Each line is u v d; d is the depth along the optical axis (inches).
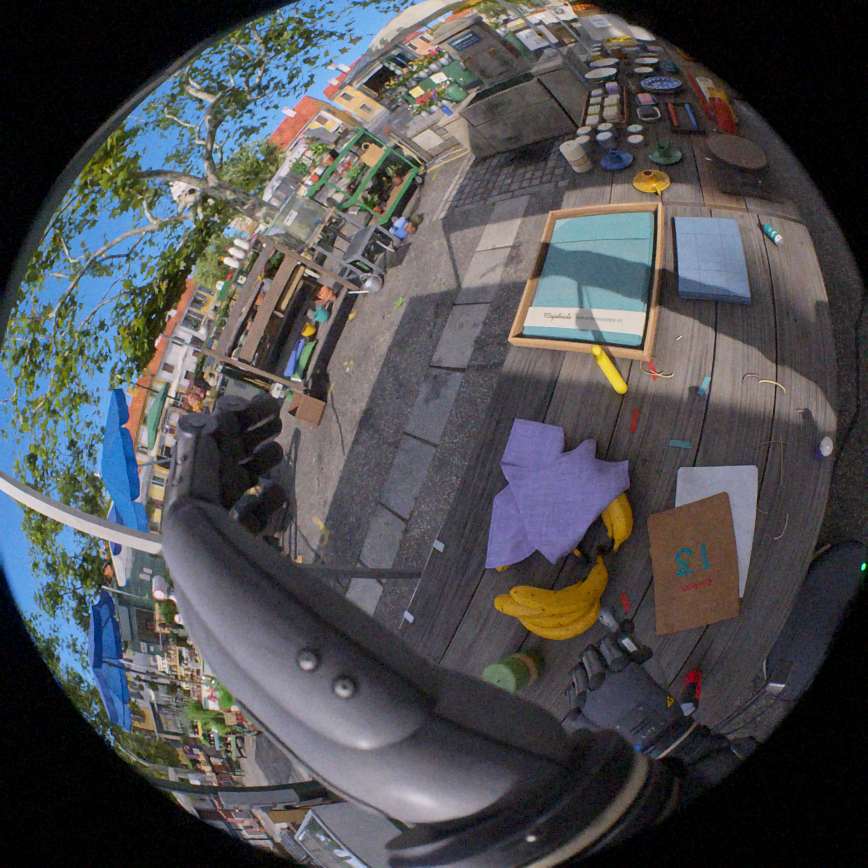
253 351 108.55
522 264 74.85
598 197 27.71
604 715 6.78
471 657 22.83
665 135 21.39
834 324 20.28
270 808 18.60
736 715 3.74
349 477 100.25
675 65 15.35
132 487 82.46
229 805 14.23
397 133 122.74
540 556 22.07
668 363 18.95
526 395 26.80
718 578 12.97
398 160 151.20
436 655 25.04
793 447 11.21
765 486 12.34
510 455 26.27
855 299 14.00
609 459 20.63
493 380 71.74
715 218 15.94
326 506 105.61
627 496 19.04
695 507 15.46
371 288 121.12
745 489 13.28
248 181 245.04
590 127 27.99
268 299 107.10
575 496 19.23
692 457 16.52
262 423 4.51
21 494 9.68
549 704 17.16
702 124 16.85
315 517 109.10
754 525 12.24
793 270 11.12
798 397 11.26
